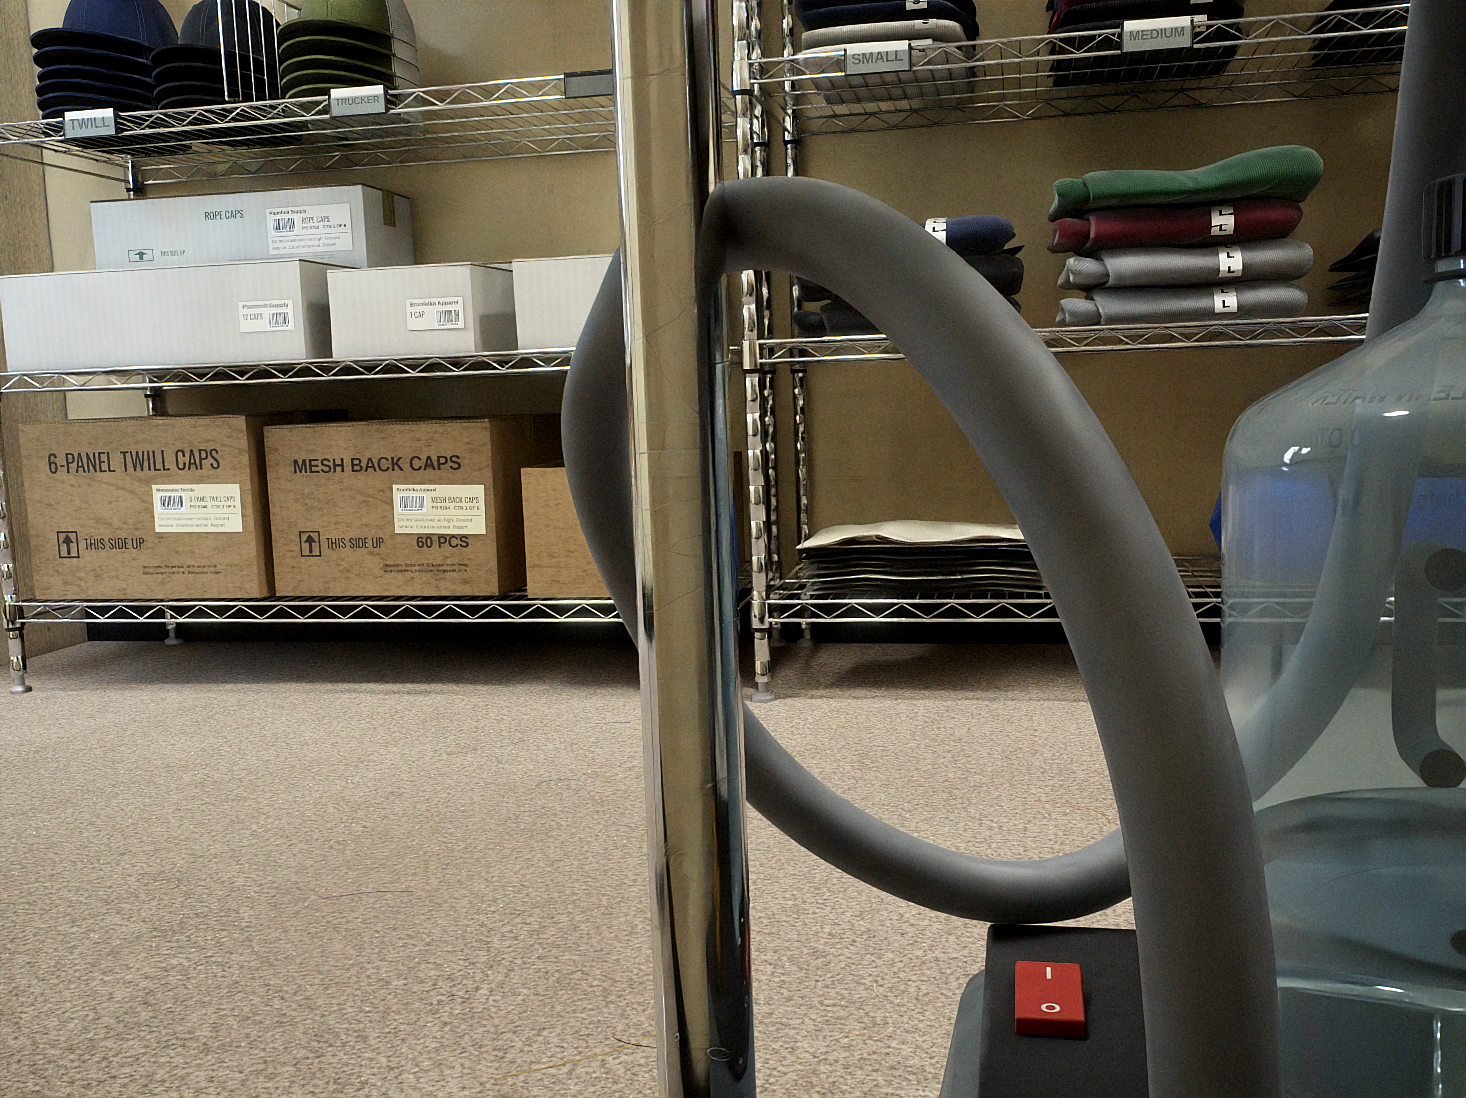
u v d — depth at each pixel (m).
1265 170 1.829
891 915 1.204
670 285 0.312
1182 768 0.230
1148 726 0.232
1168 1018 0.231
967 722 1.861
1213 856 0.228
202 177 2.570
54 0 2.595
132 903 1.300
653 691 0.327
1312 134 2.192
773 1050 0.969
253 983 1.112
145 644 2.696
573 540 2.083
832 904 1.234
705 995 0.333
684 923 0.331
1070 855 0.490
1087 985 0.438
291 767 1.759
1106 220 1.890
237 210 2.336
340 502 2.177
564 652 2.458
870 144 2.331
